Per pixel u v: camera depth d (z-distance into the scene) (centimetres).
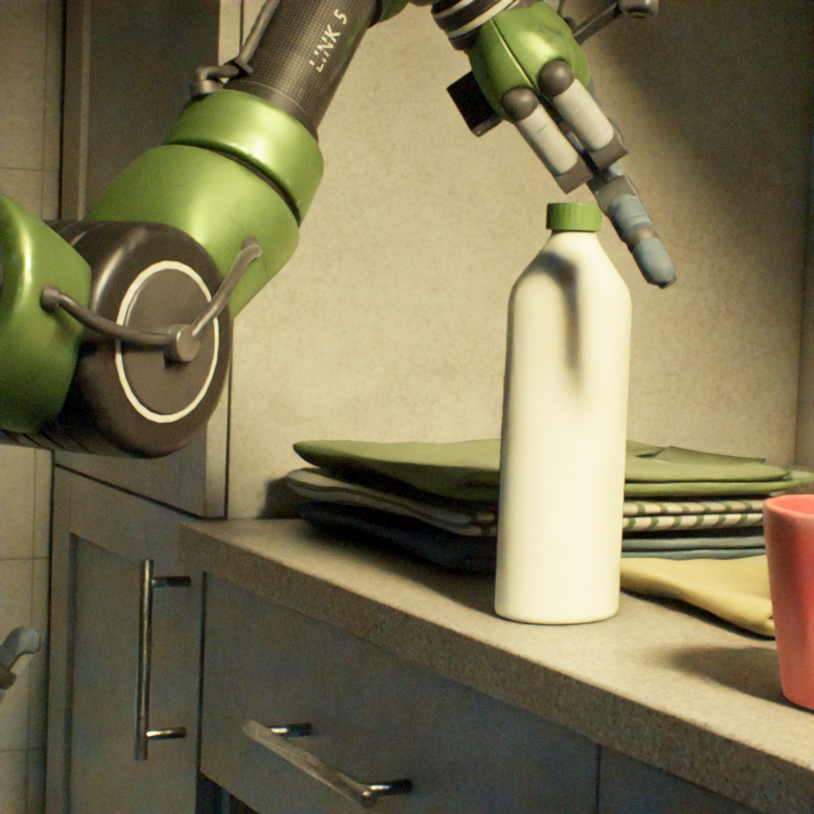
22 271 72.3
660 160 170.9
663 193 171.3
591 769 100.7
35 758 196.3
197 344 79.4
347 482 143.7
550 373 109.8
